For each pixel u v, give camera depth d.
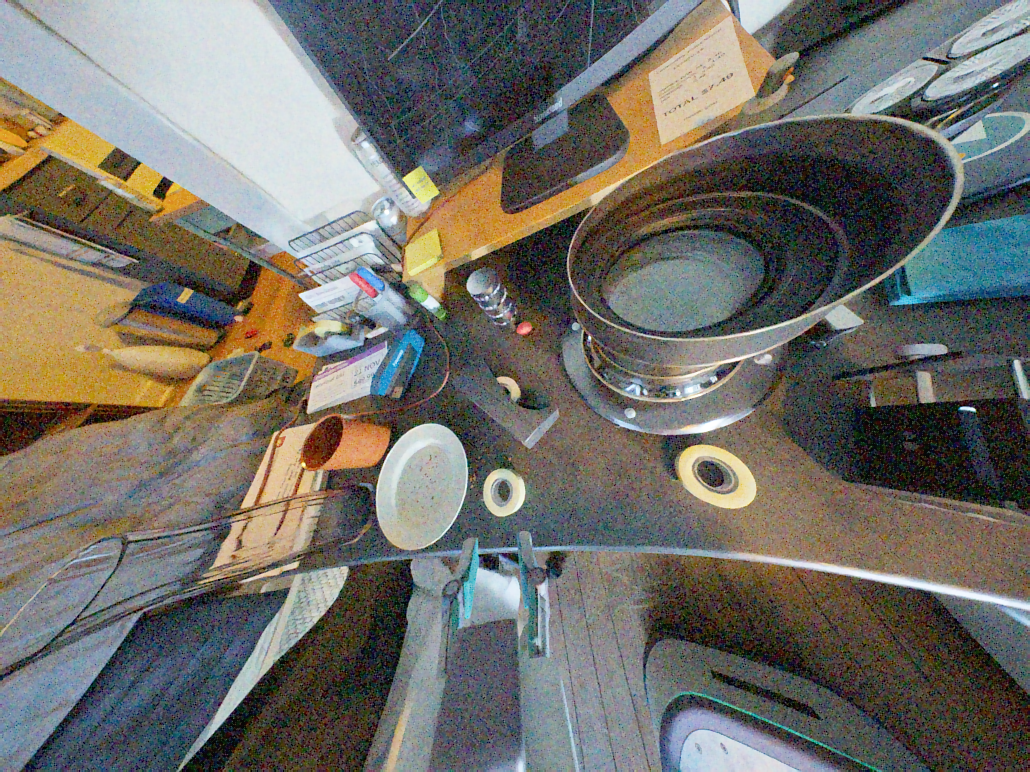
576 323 0.351
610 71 0.325
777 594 0.719
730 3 0.382
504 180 0.421
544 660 0.129
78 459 1.081
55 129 2.260
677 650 0.650
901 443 0.222
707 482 0.262
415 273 0.442
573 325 0.355
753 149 0.189
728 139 0.189
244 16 0.395
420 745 0.112
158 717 0.934
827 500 0.236
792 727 0.525
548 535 0.296
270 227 0.603
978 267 0.255
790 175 0.187
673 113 0.342
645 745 0.725
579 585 0.854
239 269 2.726
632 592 0.804
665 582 0.785
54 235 2.126
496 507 0.311
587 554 0.871
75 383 2.234
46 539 0.981
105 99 0.458
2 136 2.142
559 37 0.300
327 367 0.582
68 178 2.195
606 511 0.283
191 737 0.982
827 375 0.264
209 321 2.649
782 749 0.507
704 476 0.264
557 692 0.120
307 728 0.460
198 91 0.449
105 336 2.369
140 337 2.479
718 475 0.261
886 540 0.223
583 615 0.827
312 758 0.426
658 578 0.793
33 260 2.292
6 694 0.840
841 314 0.249
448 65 0.308
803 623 0.698
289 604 1.228
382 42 0.297
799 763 0.500
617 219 0.236
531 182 0.391
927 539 0.220
